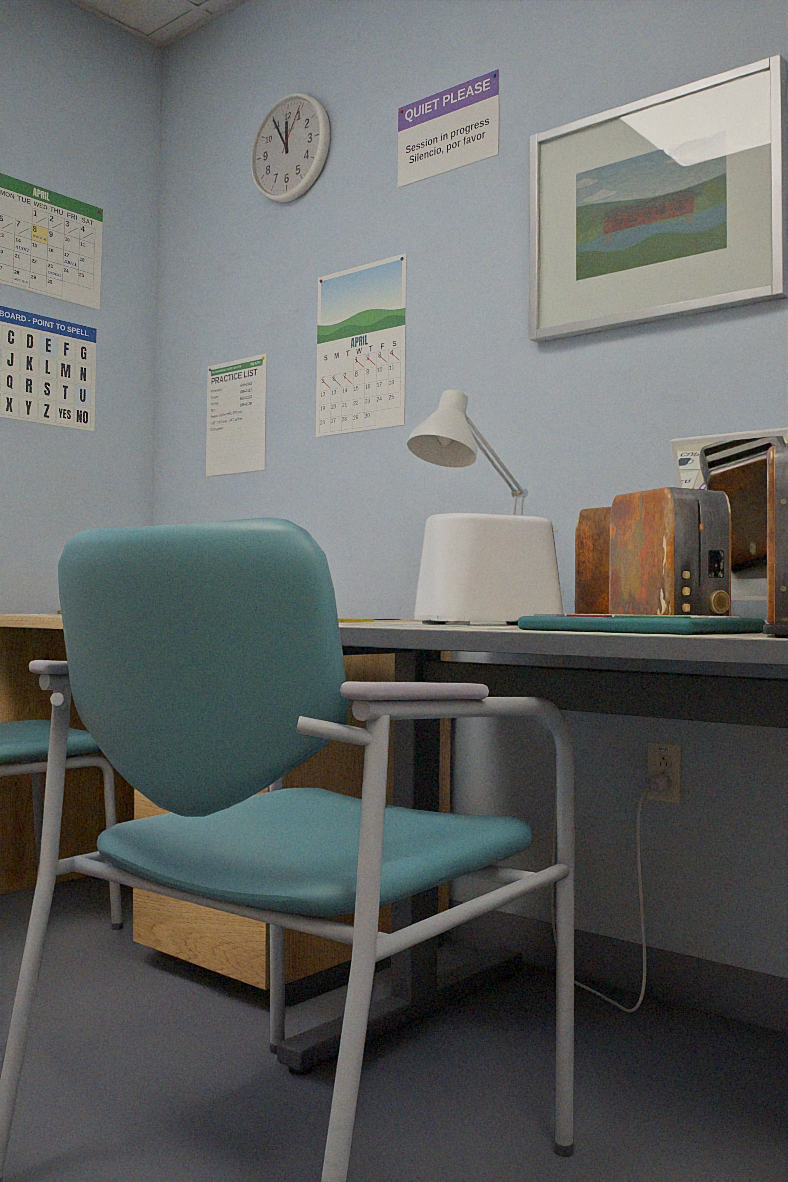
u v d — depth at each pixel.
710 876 1.954
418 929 1.136
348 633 1.531
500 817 1.492
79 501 2.930
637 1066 1.711
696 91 1.973
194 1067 1.691
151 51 3.120
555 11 2.224
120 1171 1.369
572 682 1.693
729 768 1.936
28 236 2.805
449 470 2.386
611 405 2.116
